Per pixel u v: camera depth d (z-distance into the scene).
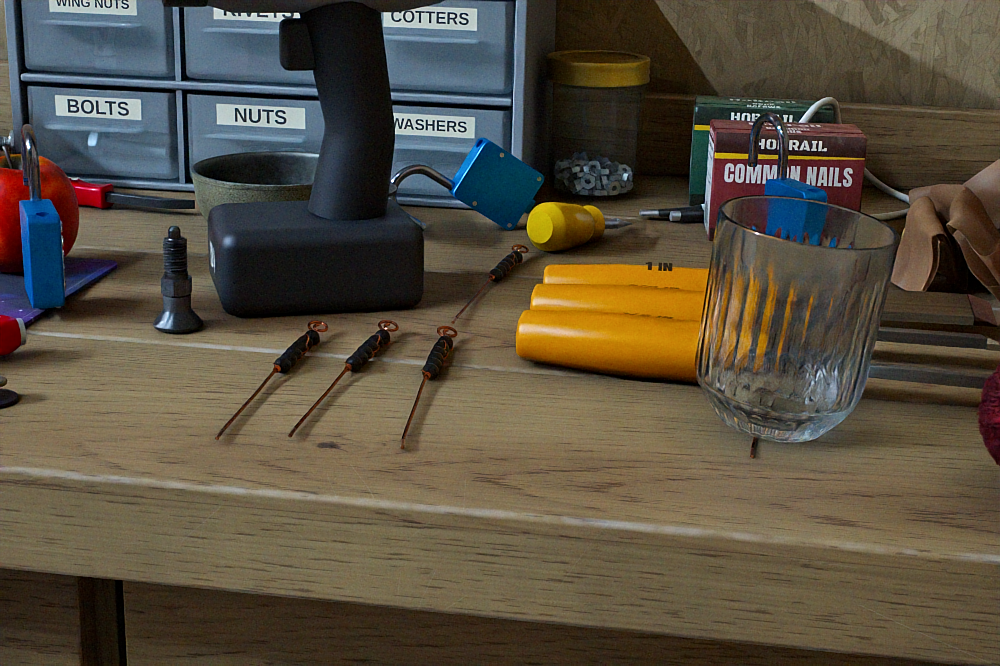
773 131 0.965
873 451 0.641
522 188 0.985
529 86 1.031
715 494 0.594
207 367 0.721
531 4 1.013
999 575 0.549
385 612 0.652
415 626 0.652
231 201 0.933
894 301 0.797
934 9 1.125
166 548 0.601
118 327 0.776
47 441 0.628
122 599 0.700
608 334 0.712
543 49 1.087
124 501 0.598
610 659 0.641
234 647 0.669
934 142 1.129
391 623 0.653
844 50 1.143
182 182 1.071
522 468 0.614
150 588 0.667
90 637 0.692
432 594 0.588
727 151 0.959
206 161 0.992
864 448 0.644
